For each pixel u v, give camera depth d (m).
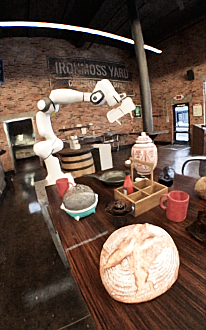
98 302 0.232
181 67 4.893
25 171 4.869
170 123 6.391
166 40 4.929
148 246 0.269
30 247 1.387
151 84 6.675
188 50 4.302
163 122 6.761
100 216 0.560
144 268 0.227
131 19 2.156
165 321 0.171
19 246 1.395
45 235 1.593
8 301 0.748
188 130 5.723
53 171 1.048
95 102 0.828
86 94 0.926
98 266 0.330
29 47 4.024
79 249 0.397
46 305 0.762
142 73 2.510
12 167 4.769
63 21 3.438
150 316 0.187
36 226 1.777
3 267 1.080
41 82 4.625
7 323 0.576
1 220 1.920
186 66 4.680
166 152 5.175
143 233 0.304
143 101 2.712
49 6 2.676
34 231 1.671
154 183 0.661
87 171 2.414
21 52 3.943
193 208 0.506
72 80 5.187
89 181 0.955
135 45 2.362
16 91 4.263
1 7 2.168
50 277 1.020
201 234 0.350
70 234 0.468
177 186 0.714
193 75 4.380
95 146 2.993
